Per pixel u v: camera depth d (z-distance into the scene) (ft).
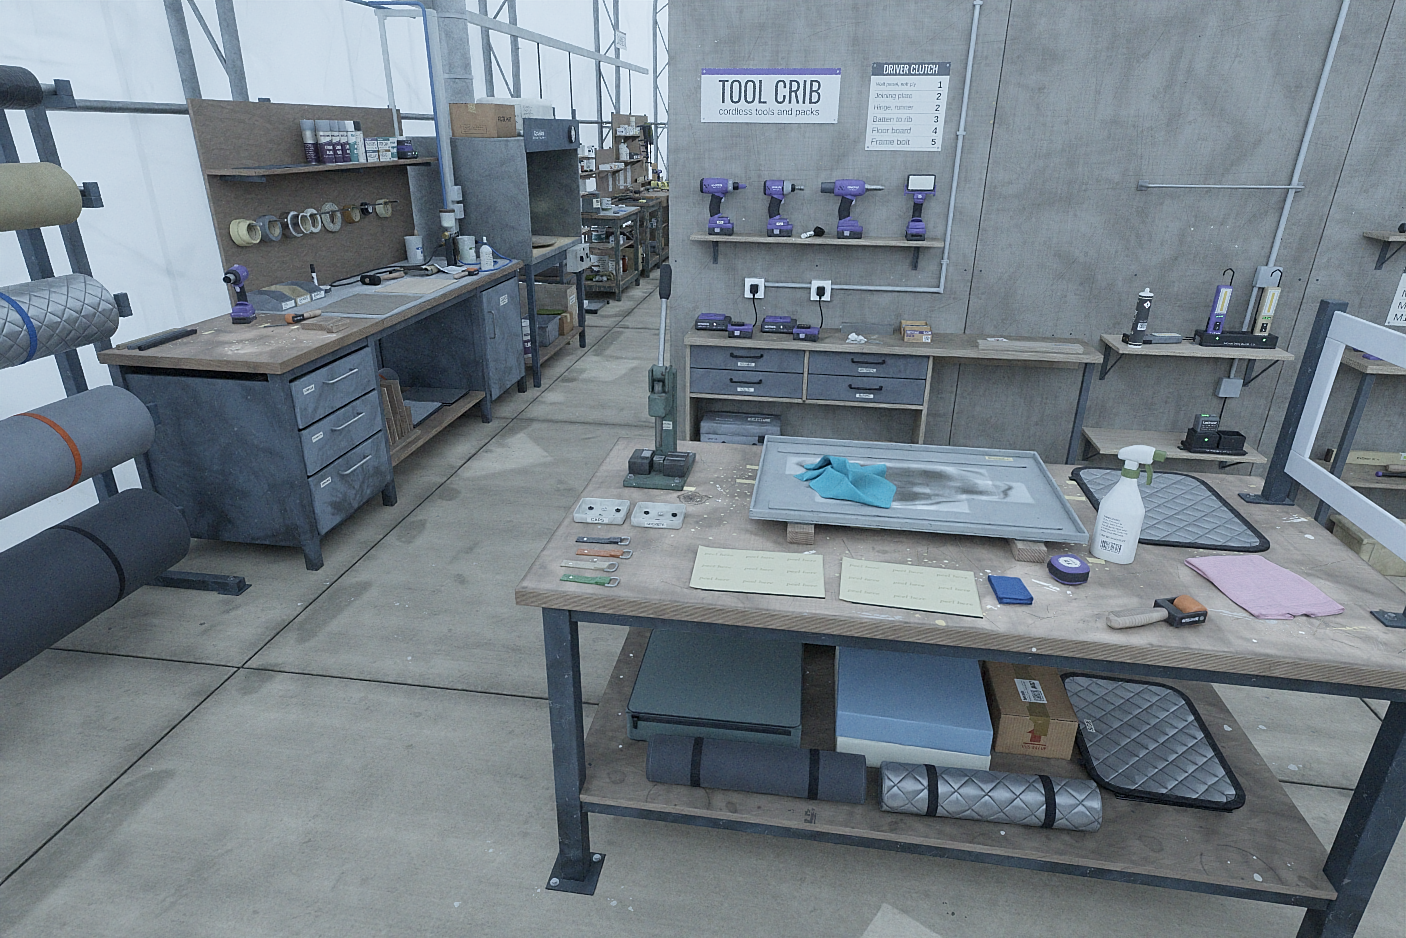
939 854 5.969
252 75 14.386
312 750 7.955
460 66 18.179
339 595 10.552
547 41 25.610
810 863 6.787
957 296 11.509
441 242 18.005
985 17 10.204
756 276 11.817
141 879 6.614
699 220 11.638
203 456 10.733
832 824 6.002
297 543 11.045
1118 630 5.066
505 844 6.936
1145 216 10.781
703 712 6.681
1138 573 5.720
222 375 11.952
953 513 6.239
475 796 7.425
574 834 6.397
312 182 14.107
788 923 6.279
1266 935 6.262
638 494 6.855
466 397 16.021
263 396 10.257
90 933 6.185
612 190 33.968
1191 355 10.566
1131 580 5.630
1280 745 8.177
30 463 8.027
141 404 9.337
